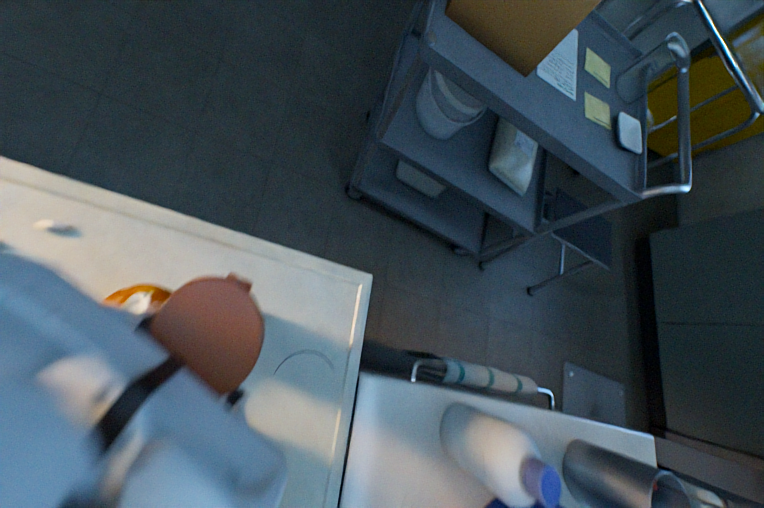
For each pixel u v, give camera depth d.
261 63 1.404
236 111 1.323
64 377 0.130
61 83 1.119
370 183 1.332
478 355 1.554
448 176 1.058
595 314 1.923
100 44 1.184
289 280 0.422
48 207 0.344
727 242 1.710
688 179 0.785
